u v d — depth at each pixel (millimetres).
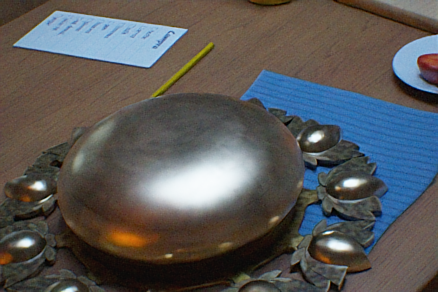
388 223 955
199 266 901
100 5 1422
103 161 934
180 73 1225
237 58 1255
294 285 884
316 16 1330
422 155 1042
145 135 954
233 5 1381
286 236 948
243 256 915
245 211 889
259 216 895
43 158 1092
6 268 943
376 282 891
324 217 972
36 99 1218
